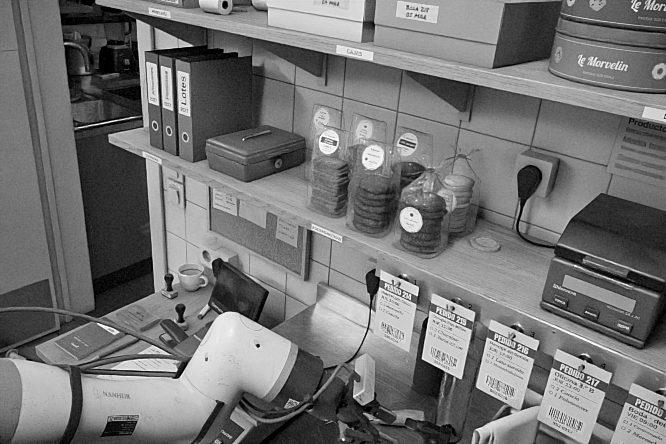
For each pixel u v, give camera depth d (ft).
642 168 3.227
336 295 4.993
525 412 3.001
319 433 3.802
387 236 3.591
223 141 4.274
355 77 4.280
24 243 8.356
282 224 5.173
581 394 2.804
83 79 12.043
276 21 3.530
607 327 2.767
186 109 4.356
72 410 2.414
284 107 4.818
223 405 3.039
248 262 5.736
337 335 4.769
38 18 7.660
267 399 3.088
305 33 3.396
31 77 7.793
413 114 4.062
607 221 2.879
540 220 3.698
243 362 2.991
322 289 5.083
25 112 7.765
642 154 3.208
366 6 3.126
